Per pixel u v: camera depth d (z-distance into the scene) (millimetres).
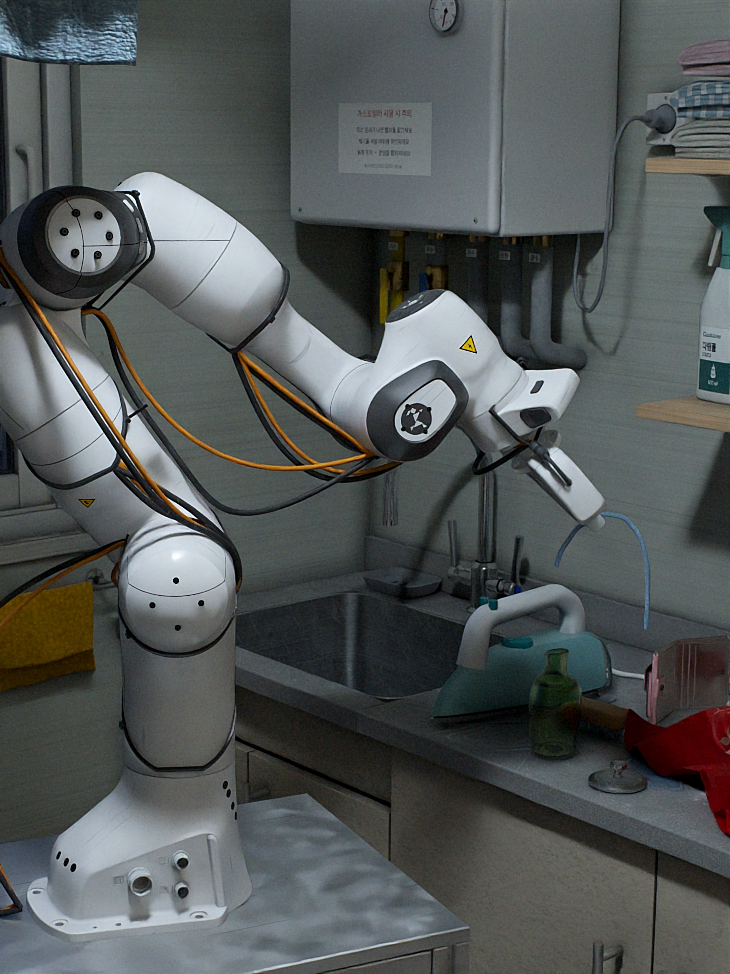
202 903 1735
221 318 1734
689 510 2521
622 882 2019
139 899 1715
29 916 1737
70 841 1740
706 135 2191
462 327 1815
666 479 2546
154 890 1718
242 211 2780
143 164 2647
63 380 1639
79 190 1612
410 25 2471
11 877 1827
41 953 1659
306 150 2674
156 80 2640
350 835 1943
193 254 1703
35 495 2659
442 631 2768
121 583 1648
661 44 2459
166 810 1719
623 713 2206
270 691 2453
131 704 1722
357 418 1825
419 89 2472
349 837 1937
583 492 1817
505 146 2395
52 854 1758
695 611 2535
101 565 2707
